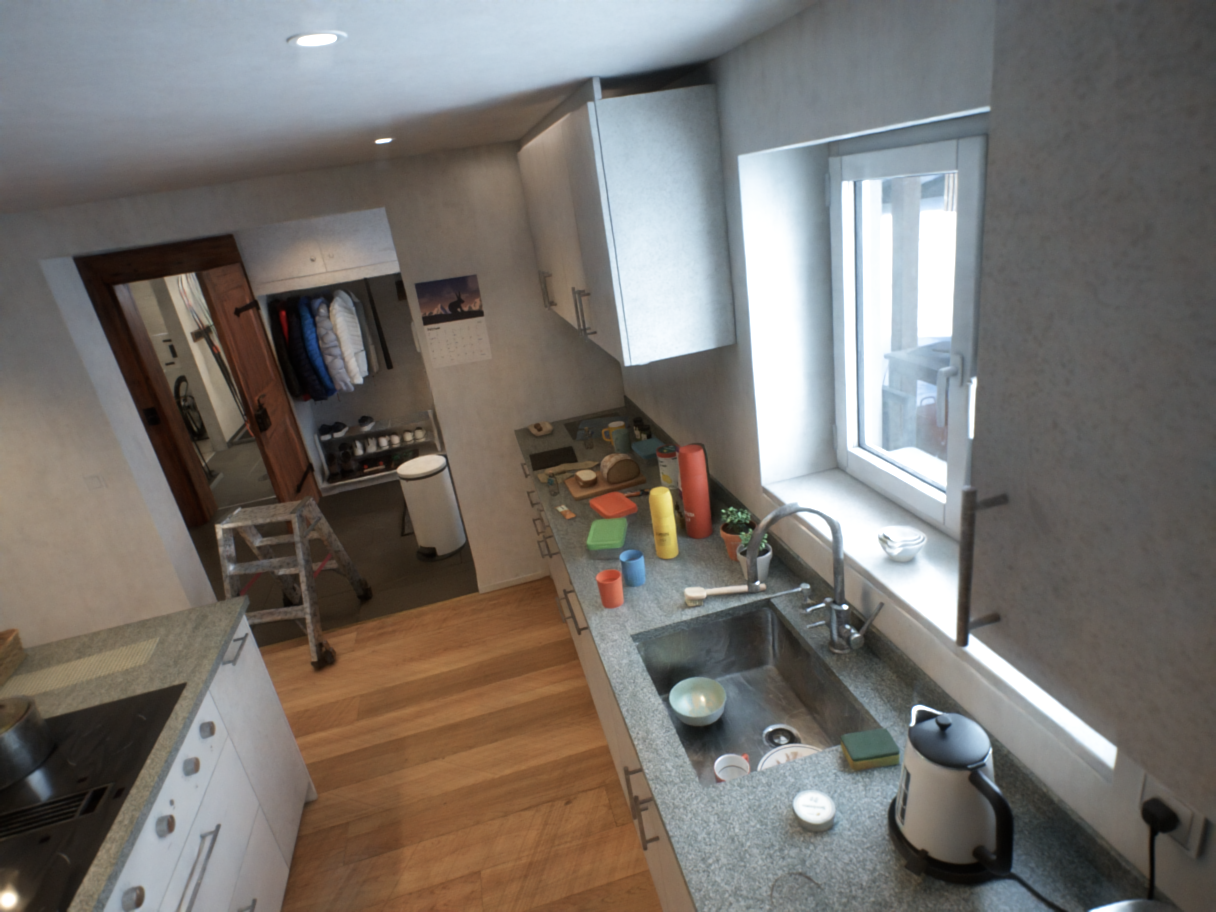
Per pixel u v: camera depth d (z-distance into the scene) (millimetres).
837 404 2049
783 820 1266
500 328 3508
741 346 2053
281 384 5375
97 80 1058
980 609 701
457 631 3646
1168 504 480
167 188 2877
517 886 2240
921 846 1135
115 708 1893
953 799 1079
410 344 6070
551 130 2302
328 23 953
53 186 2234
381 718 3097
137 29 855
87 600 3486
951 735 1107
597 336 2324
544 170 2604
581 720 2895
